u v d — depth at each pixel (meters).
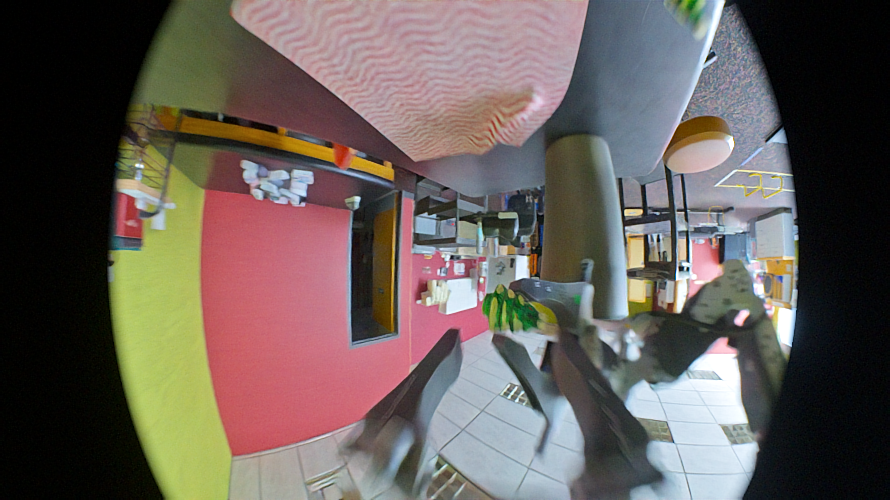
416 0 0.137
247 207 1.506
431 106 0.310
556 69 0.202
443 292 5.000
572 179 0.330
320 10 0.120
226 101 0.163
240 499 0.660
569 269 0.323
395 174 2.692
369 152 0.468
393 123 0.353
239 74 0.137
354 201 1.827
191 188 0.766
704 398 1.495
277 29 0.115
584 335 0.169
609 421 0.062
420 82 0.256
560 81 0.220
